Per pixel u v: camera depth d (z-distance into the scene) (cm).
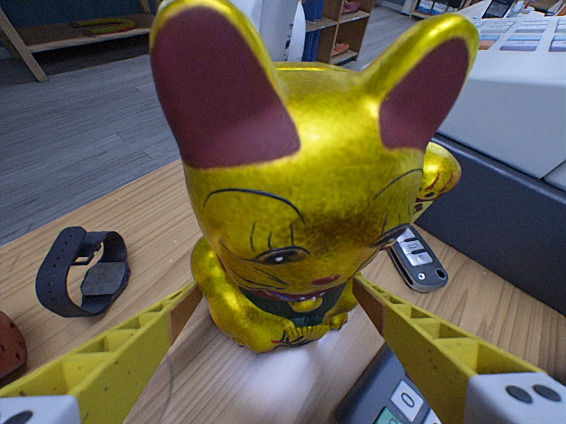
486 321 21.9
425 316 9.2
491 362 6.9
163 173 28.7
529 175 19.6
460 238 25.3
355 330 20.1
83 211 24.3
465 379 5.9
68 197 134.5
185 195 27.0
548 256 20.9
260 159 5.9
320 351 18.9
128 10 265.2
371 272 23.7
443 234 26.3
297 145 6.0
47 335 17.5
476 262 25.8
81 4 235.7
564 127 16.4
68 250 15.5
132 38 279.9
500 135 18.9
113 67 232.1
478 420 5.6
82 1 235.1
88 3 238.9
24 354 16.3
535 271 22.3
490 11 183.1
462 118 19.9
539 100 16.5
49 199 132.3
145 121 185.2
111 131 173.5
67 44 204.2
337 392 17.4
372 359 18.9
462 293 23.4
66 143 160.7
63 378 6.7
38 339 17.3
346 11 255.1
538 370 6.0
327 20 236.1
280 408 16.5
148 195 26.4
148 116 189.7
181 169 29.5
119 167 152.7
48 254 15.2
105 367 6.3
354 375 18.1
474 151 20.9
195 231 24.3
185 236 23.8
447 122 20.7
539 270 22.0
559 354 20.8
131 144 167.3
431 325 8.6
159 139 173.9
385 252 25.3
